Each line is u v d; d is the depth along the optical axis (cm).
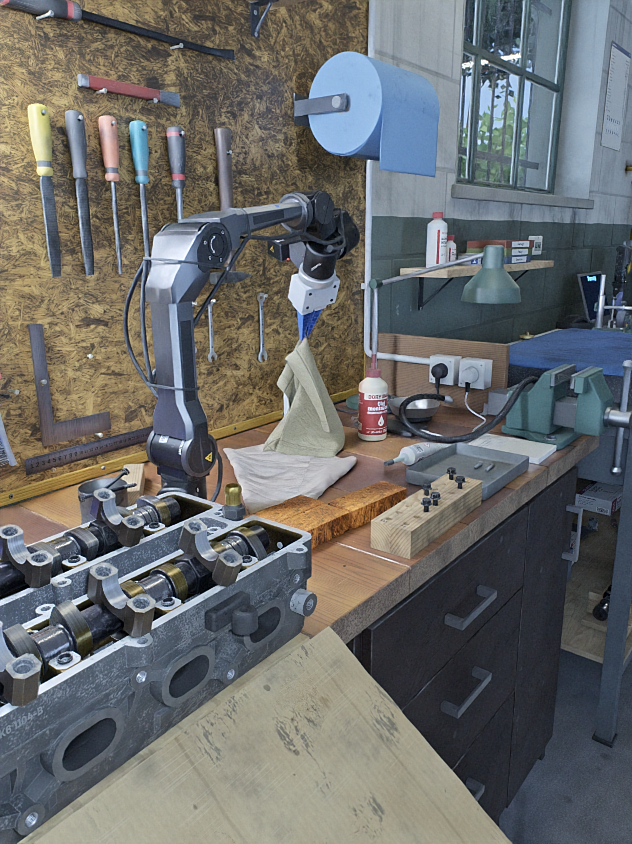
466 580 112.0
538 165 320.5
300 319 125.6
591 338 206.3
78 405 116.0
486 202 230.5
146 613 49.6
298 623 70.3
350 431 149.3
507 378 160.8
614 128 321.9
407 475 117.2
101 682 48.2
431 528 94.0
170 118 121.7
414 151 147.7
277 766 59.5
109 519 65.9
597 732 180.3
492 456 128.3
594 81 299.2
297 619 69.9
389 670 95.1
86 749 49.5
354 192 167.9
